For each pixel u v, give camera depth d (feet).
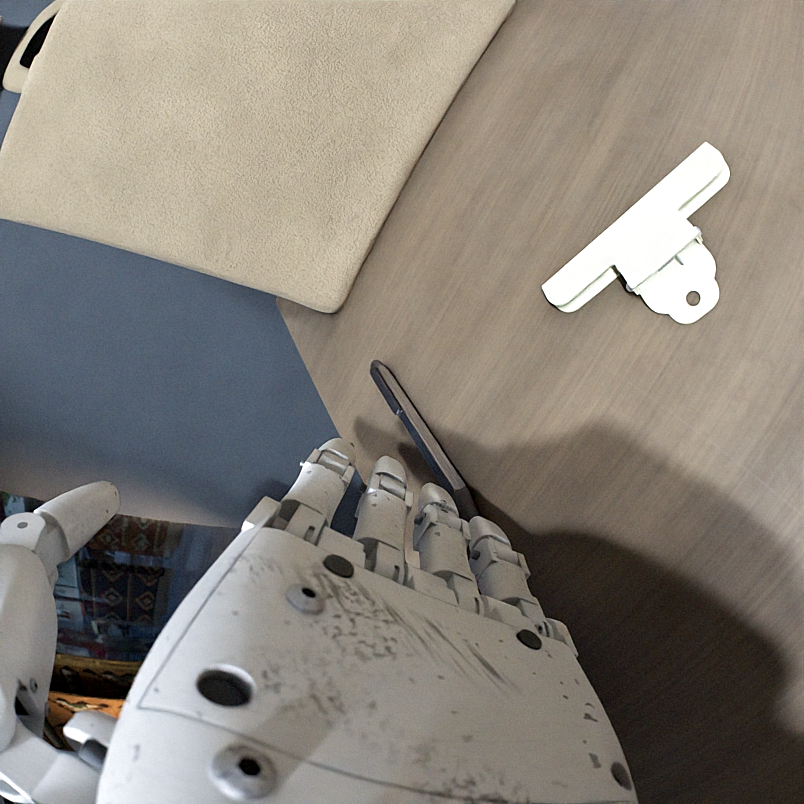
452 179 0.826
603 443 0.475
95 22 0.424
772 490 0.297
